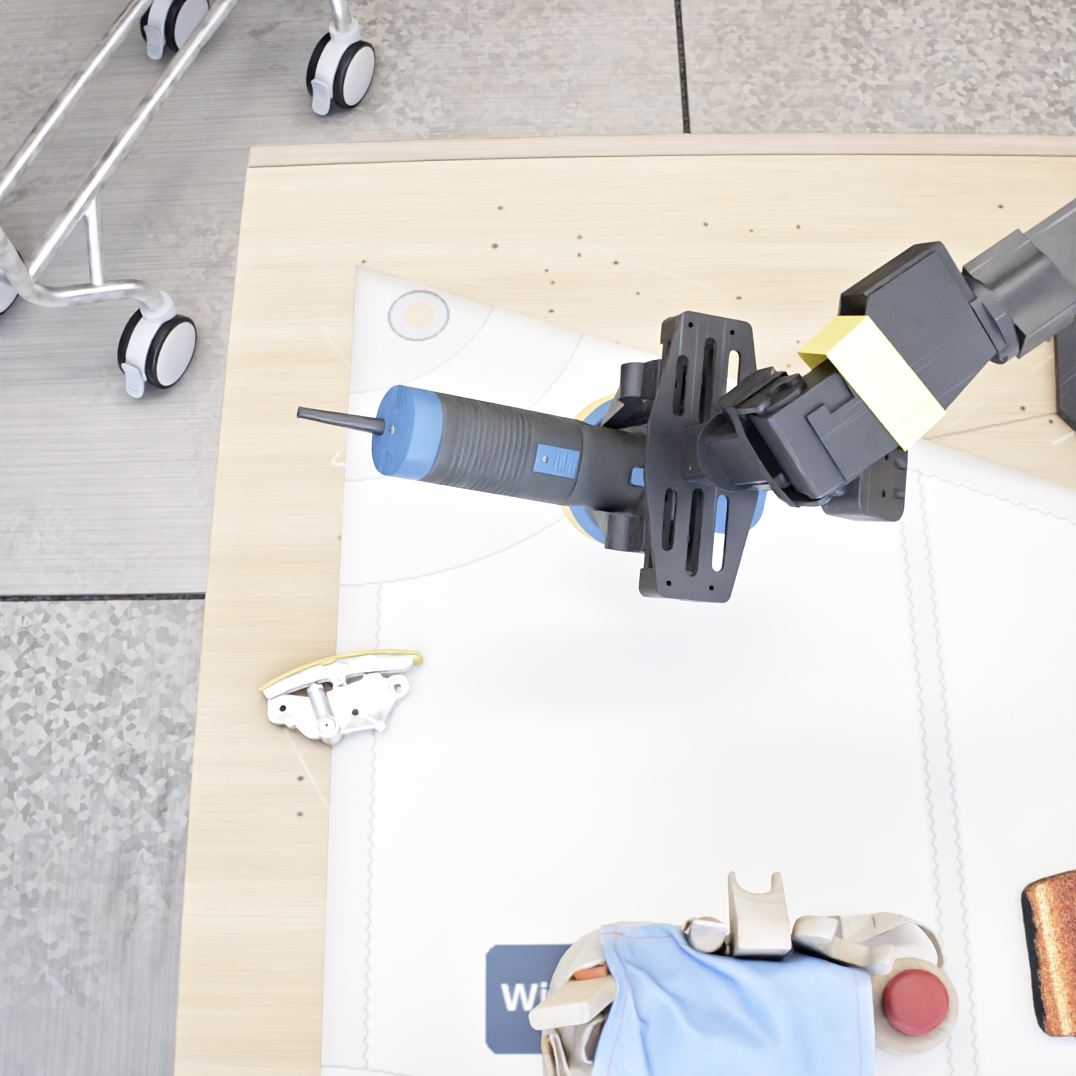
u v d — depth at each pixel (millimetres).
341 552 1047
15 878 1761
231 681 1012
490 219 1153
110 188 2159
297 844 967
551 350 1105
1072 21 2233
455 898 950
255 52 2251
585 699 999
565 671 1008
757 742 984
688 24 2245
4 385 2032
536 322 1115
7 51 2277
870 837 956
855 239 1136
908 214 1144
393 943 940
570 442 832
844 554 1034
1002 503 1045
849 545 1037
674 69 2210
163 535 1934
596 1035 801
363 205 1163
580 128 2170
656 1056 805
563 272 1132
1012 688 992
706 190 1158
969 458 1060
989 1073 894
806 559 1034
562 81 2206
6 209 2152
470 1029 917
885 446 658
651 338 1107
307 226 1157
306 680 1001
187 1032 921
